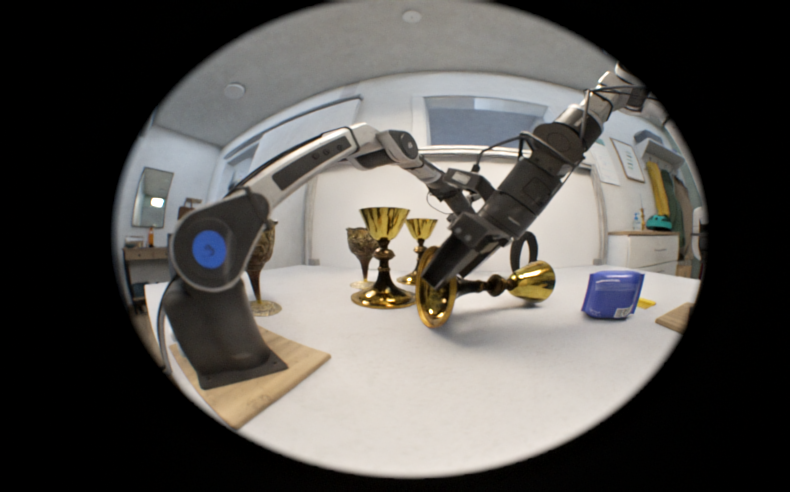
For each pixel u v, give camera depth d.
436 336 0.211
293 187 0.144
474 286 0.260
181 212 1.033
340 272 0.679
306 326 0.211
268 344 0.127
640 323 0.083
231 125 1.099
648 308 0.100
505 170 0.691
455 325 0.244
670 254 0.314
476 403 0.072
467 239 0.149
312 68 0.698
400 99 0.927
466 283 0.257
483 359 0.143
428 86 0.893
